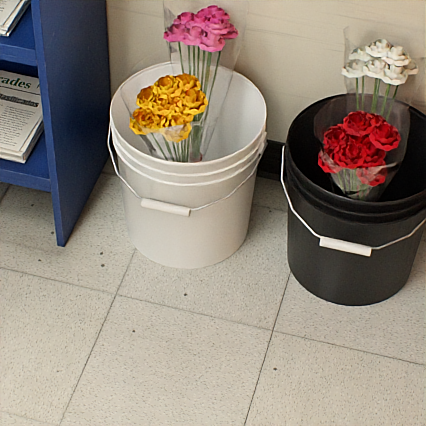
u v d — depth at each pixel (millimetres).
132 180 2079
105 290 2161
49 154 2063
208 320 2114
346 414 1973
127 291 2160
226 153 2289
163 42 2221
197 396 1994
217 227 2129
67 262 2209
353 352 2068
